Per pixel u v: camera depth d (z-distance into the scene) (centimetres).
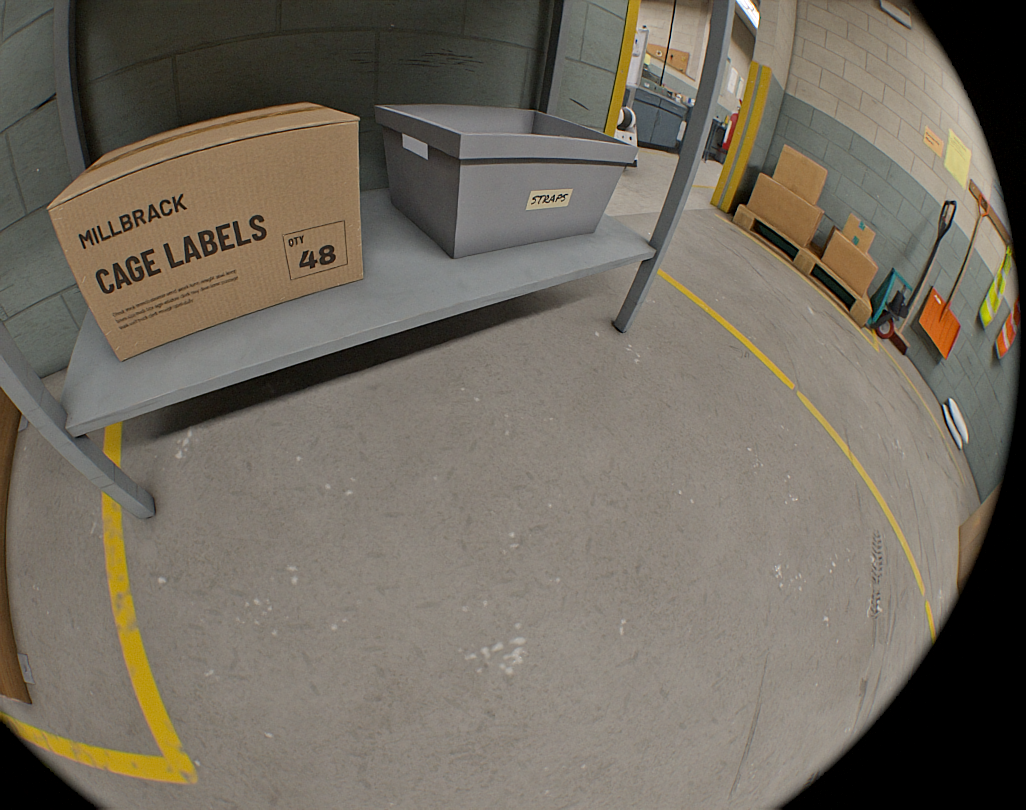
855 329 108.8
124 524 38.1
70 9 15.7
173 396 32.4
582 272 57.0
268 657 30.1
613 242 66.2
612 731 22.9
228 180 30.7
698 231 152.3
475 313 83.9
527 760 21.3
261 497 47.5
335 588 39.2
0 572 17.1
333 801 14.6
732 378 73.8
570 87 82.8
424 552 44.5
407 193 60.6
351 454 55.1
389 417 61.1
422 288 48.4
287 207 36.5
